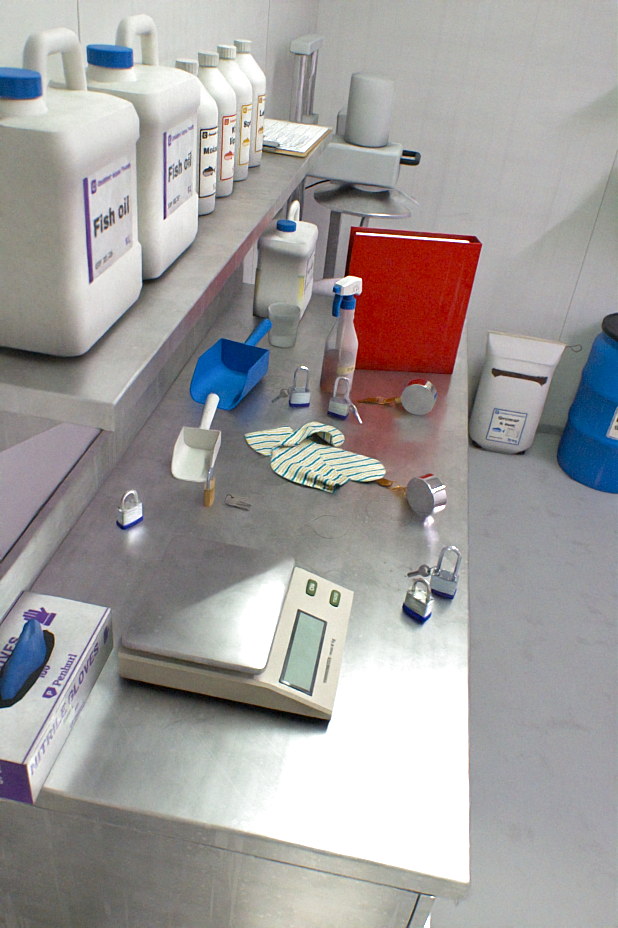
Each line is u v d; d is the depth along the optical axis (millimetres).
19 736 841
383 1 2691
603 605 2573
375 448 1542
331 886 881
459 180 2970
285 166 1478
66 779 886
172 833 877
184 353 1723
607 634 2461
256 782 908
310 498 1382
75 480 1224
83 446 1288
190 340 1753
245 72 1350
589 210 2950
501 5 2639
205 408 1505
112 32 1111
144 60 941
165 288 924
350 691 1033
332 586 1145
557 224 2997
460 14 2674
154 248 906
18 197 665
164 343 810
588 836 1876
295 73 2183
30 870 981
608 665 2351
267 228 1948
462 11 2668
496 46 2708
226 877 909
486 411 3188
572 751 2077
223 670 973
